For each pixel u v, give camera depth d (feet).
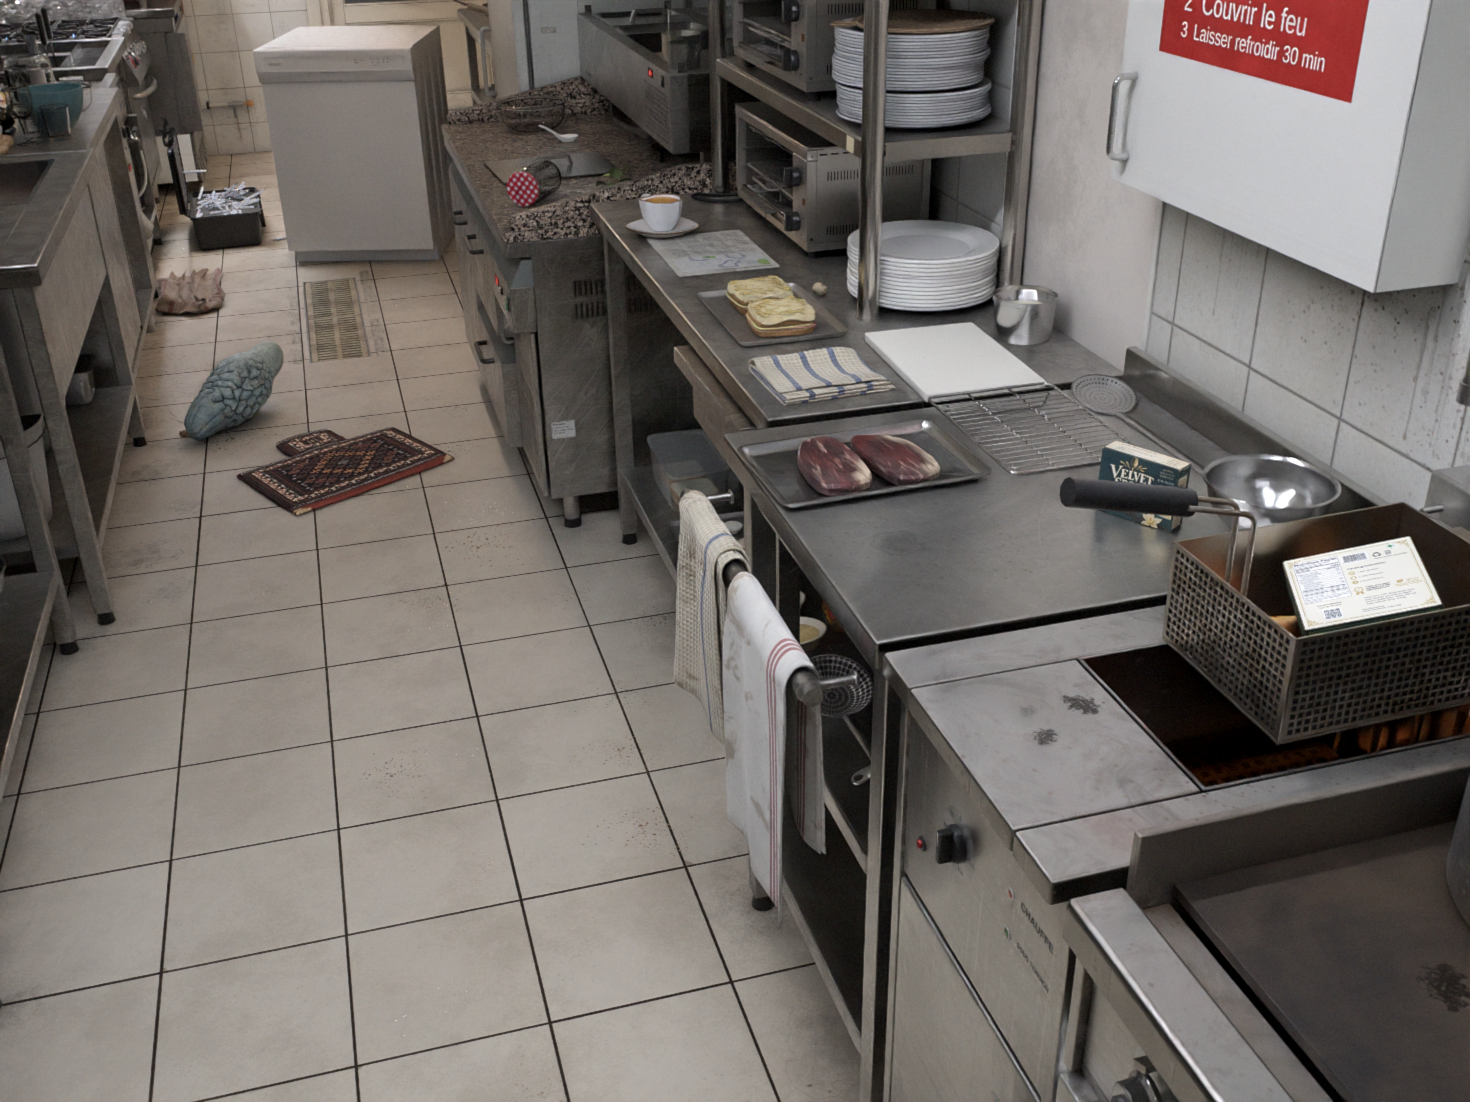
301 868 8.620
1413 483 5.744
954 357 7.794
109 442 12.772
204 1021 7.546
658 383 12.094
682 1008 7.577
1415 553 4.874
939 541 5.992
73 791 9.329
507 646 10.849
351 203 19.448
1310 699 4.534
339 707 10.150
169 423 14.874
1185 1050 3.542
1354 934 3.903
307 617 11.281
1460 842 3.956
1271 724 4.586
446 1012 7.577
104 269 13.435
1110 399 7.362
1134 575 5.707
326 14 25.787
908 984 5.749
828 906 7.296
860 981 6.832
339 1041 7.410
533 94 14.983
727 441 6.984
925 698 4.953
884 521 6.165
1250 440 6.557
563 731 9.848
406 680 10.450
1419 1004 3.675
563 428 12.029
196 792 9.300
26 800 9.252
